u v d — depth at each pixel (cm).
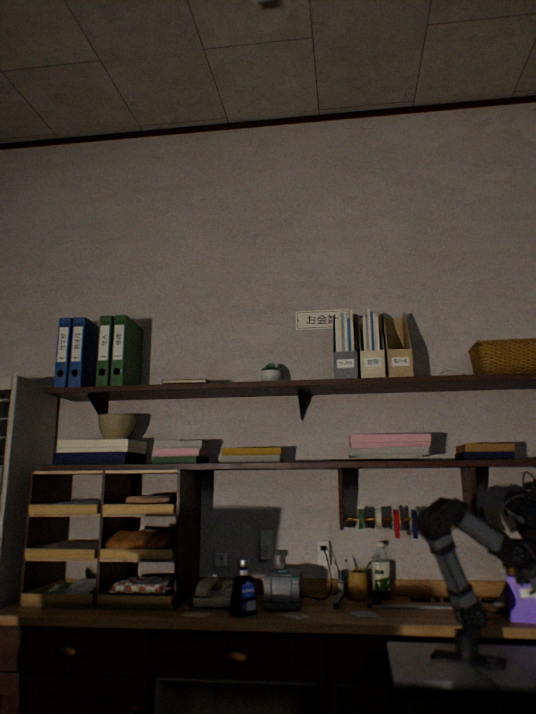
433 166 260.3
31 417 234.2
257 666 181.1
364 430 237.2
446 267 248.6
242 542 233.4
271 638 182.4
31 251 278.2
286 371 247.4
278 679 179.4
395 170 262.4
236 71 243.6
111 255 271.9
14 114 270.8
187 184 275.2
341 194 263.2
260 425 243.5
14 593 217.8
